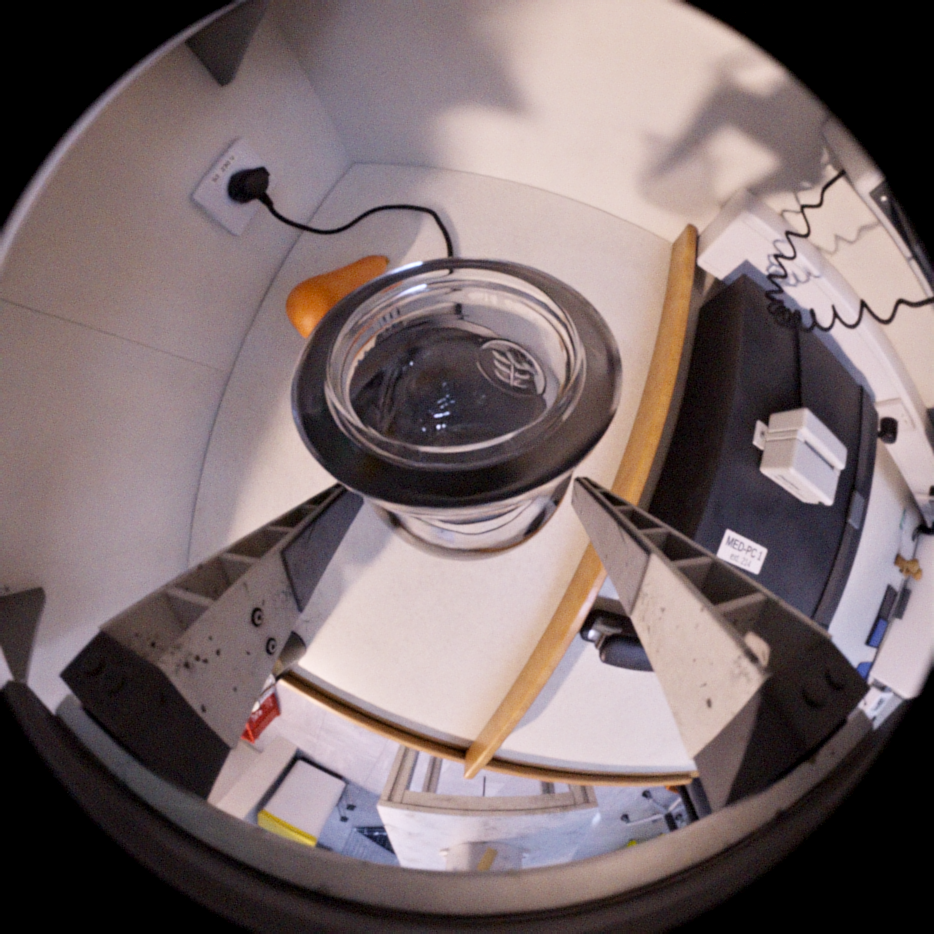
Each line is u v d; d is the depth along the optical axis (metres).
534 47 0.104
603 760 0.293
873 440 0.164
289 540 0.062
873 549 0.236
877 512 0.237
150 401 0.234
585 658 0.299
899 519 0.220
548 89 0.151
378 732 0.305
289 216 0.298
